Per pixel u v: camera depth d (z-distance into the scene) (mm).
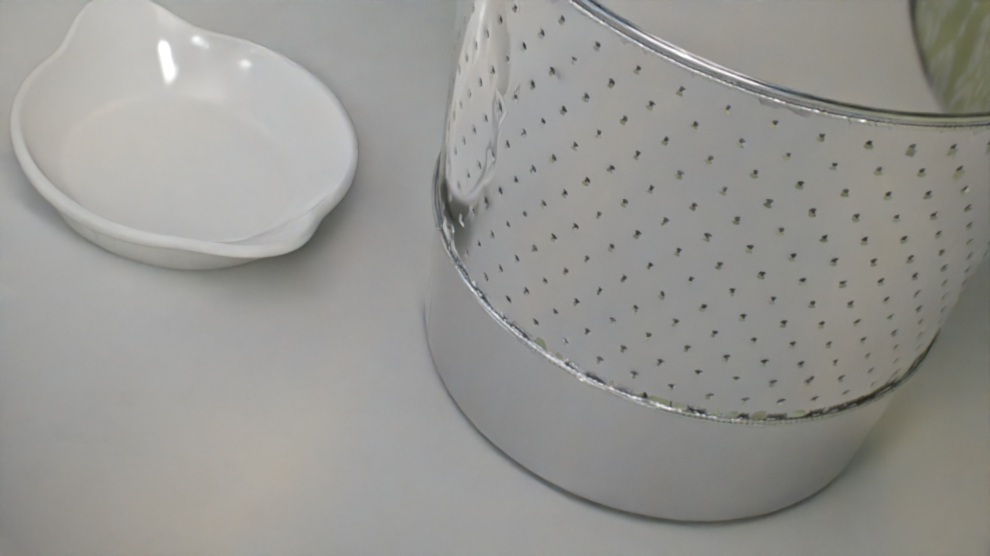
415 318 809
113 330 760
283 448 731
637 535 736
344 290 812
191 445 721
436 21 992
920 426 824
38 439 703
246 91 888
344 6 984
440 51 971
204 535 686
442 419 764
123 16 879
